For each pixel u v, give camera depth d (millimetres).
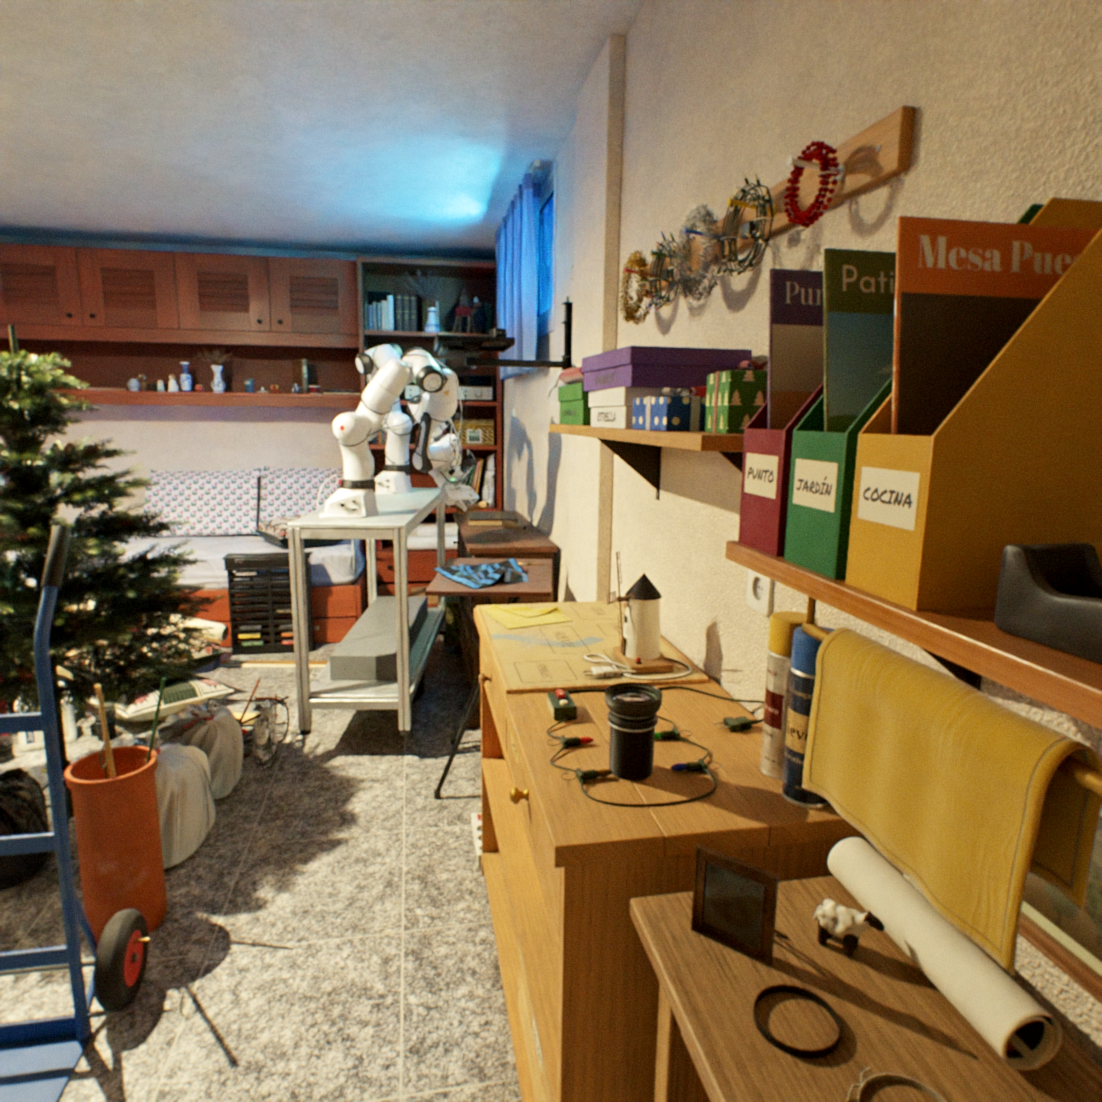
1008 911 439
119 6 1861
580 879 911
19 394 2008
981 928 460
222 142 2793
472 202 3544
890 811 540
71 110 2511
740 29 1307
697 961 754
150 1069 1460
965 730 468
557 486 3023
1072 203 565
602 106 2051
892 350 647
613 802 979
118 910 1776
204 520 4534
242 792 2527
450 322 4626
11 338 2043
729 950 770
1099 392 505
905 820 527
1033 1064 635
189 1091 1414
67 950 1479
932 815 500
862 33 962
